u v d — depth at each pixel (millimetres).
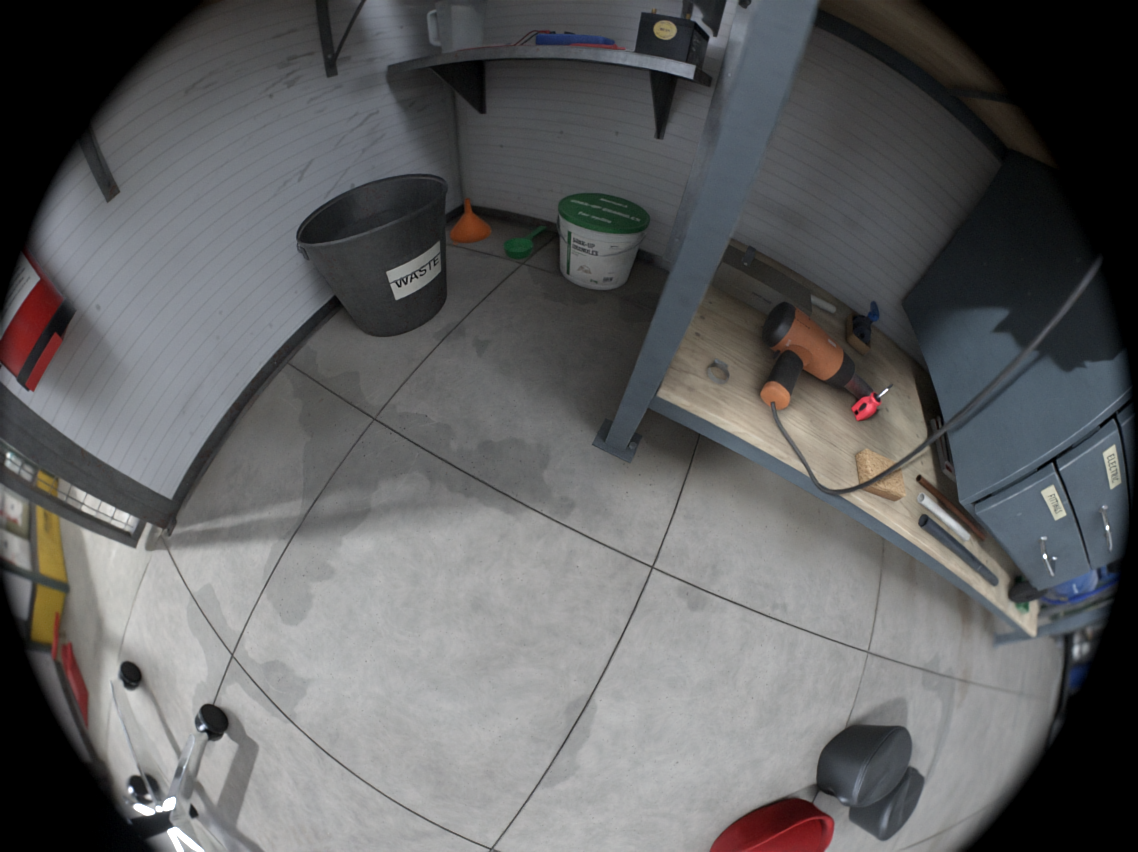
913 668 403
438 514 542
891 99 191
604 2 291
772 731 385
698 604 501
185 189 217
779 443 412
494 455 600
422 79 493
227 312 455
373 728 361
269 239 465
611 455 617
